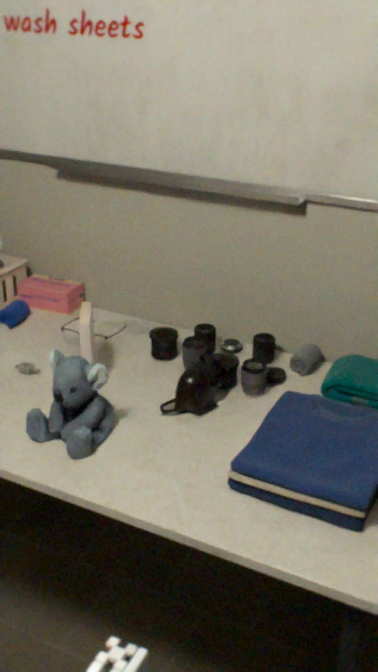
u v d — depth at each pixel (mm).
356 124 1661
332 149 1708
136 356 1963
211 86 1782
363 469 1436
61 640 2127
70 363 1546
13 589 2297
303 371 1865
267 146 1778
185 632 2154
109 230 2107
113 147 1977
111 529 2542
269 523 1384
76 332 1996
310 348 1893
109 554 2435
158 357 1931
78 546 2467
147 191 1996
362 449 1495
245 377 1759
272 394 1796
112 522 2574
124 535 2516
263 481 1428
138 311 2176
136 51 1835
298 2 1613
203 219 1952
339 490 1370
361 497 1352
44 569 2374
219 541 1340
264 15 1657
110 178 2034
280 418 1593
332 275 1847
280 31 1655
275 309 1961
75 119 1996
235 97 1765
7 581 2327
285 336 1980
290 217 1836
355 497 1352
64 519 2586
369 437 1535
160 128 1890
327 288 1867
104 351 1987
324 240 1819
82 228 2148
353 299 1847
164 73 1824
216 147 1840
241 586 2314
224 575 2355
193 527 1373
